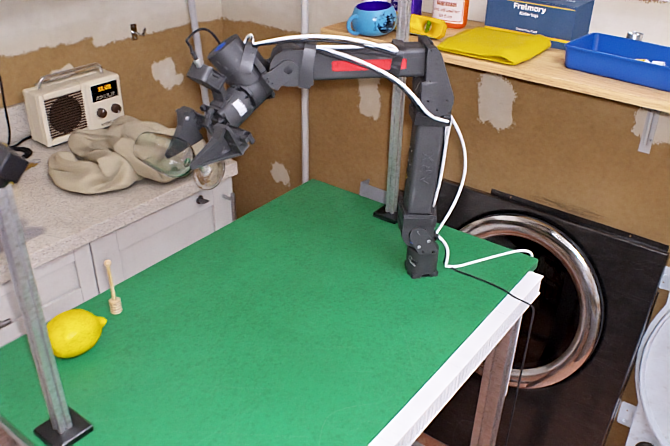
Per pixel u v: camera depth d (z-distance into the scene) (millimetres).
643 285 1646
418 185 1204
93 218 1495
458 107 1904
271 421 975
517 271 1330
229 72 1075
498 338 1212
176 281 1281
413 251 1281
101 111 1900
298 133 2344
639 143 1623
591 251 1710
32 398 1003
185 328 1158
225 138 1052
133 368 1067
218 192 1792
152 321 1173
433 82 1093
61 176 1612
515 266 1346
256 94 1094
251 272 1312
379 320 1187
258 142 2493
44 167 1724
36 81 1882
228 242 1409
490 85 1815
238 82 1086
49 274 1454
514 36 1537
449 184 1924
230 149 1070
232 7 2309
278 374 1062
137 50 2122
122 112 1979
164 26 2175
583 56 1359
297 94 2276
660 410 1746
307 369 1073
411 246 1261
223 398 1013
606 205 1738
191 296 1240
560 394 1824
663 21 1484
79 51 1960
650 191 1651
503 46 1464
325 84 2181
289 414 987
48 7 1839
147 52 2155
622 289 1678
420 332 1159
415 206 1225
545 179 1820
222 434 951
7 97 1829
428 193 1213
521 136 1816
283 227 1467
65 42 1915
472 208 1893
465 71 1846
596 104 1653
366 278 1301
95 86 1875
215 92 1064
